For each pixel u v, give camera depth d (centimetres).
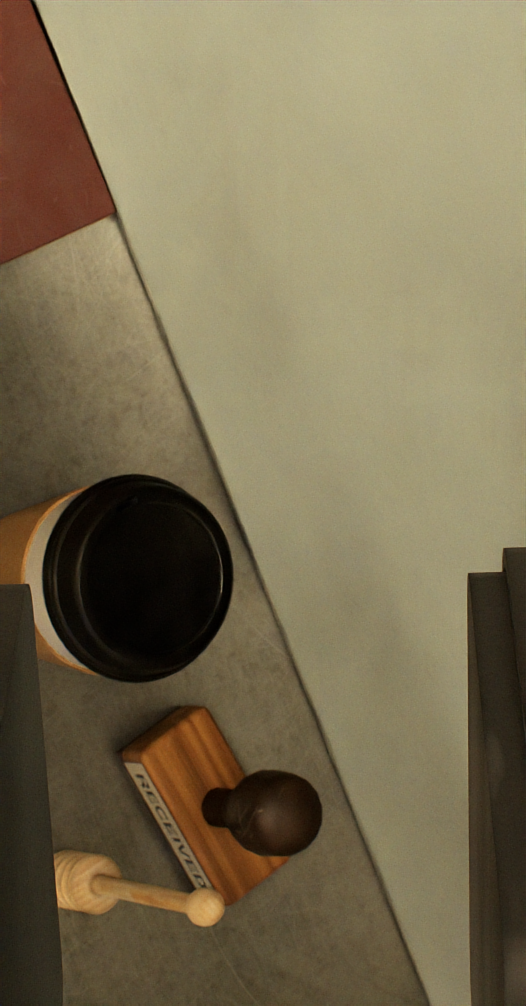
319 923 109.8
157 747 104.4
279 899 109.0
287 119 39.8
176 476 107.6
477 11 35.4
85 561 93.7
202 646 95.9
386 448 41.2
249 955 108.3
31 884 16.4
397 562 42.2
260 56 39.7
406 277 39.0
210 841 105.2
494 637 15.8
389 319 39.7
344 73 38.2
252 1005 108.3
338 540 43.3
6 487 104.4
